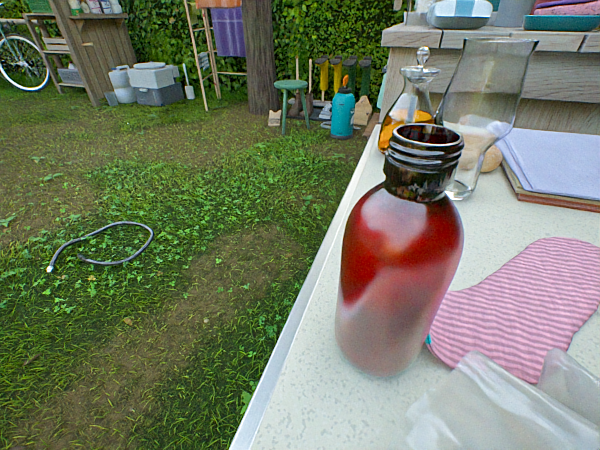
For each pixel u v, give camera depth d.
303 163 2.059
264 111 3.060
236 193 1.746
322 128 2.733
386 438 0.150
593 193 0.318
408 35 0.564
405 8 2.937
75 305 1.077
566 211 0.322
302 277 1.192
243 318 1.032
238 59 3.545
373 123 2.729
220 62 3.656
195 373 0.874
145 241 1.379
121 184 1.797
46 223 1.495
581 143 0.435
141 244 1.361
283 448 0.146
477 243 0.277
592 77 0.538
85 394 0.826
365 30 3.110
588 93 0.552
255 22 2.623
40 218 1.532
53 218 1.532
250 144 2.398
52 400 0.813
